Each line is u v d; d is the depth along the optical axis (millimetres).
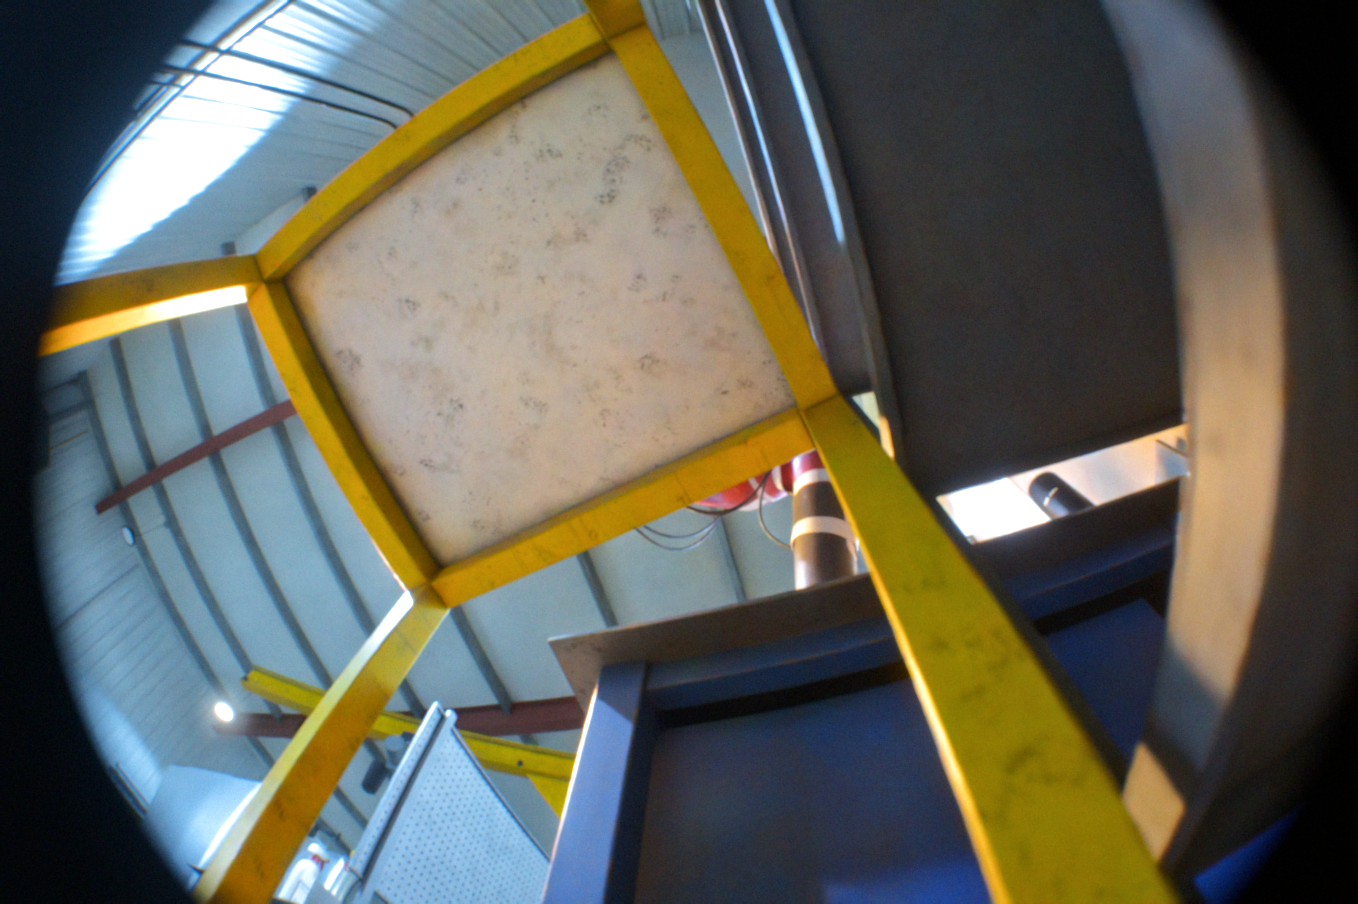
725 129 4390
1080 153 408
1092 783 107
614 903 328
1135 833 88
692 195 453
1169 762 116
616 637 584
